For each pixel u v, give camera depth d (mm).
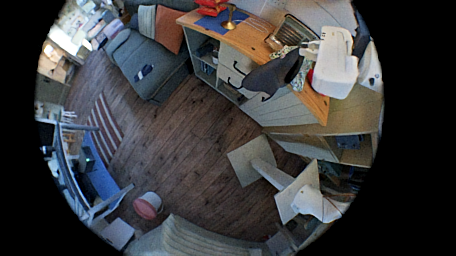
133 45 867
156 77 749
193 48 749
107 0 1112
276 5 299
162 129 1048
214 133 1038
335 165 307
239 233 592
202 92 1161
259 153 954
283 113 524
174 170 927
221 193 842
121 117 1080
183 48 824
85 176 687
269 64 246
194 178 901
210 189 860
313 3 154
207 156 972
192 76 1218
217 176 907
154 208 584
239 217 710
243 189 847
